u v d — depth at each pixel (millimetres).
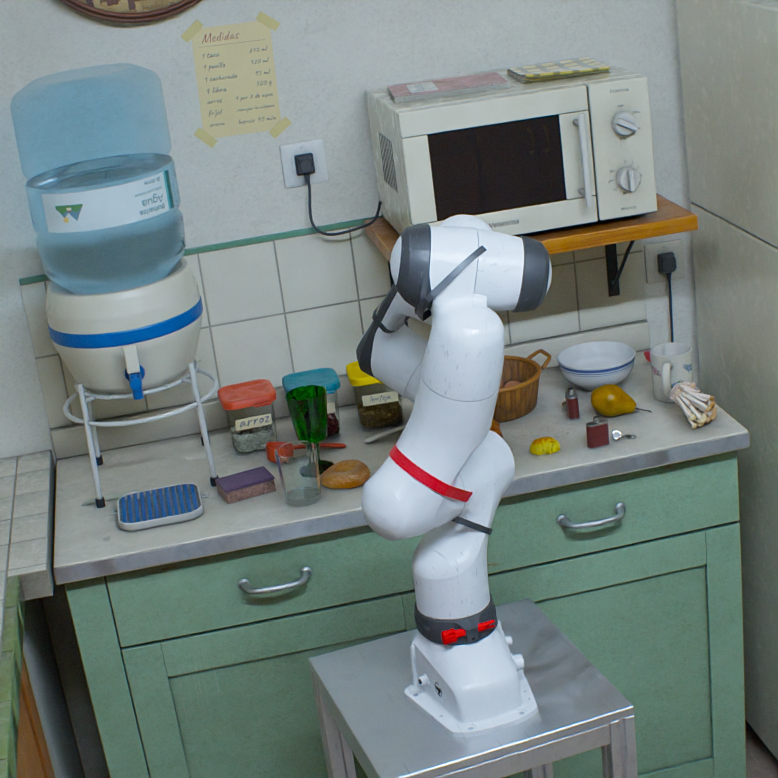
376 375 2403
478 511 2157
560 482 2619
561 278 3049
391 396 2864
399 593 2673
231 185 2861
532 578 2707
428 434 2051
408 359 2367
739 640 2843
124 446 2967
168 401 2967
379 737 2161
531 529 2675
